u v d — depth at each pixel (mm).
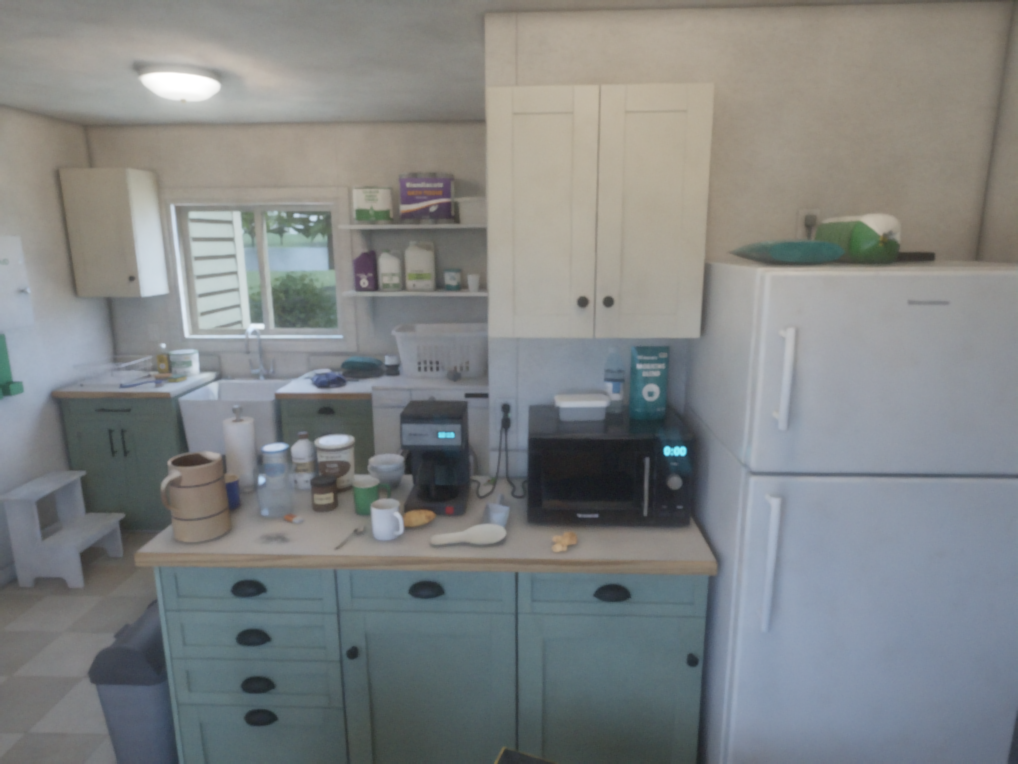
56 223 3763
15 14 2029
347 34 2243
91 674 2081
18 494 3288
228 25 2142
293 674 1898
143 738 2144
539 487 1909
